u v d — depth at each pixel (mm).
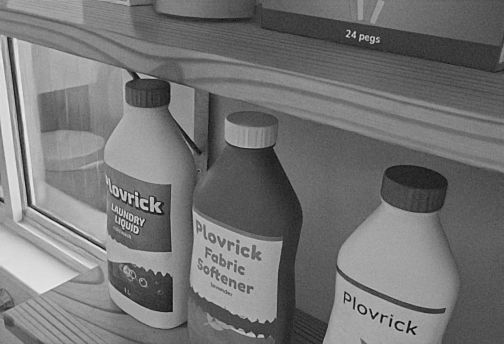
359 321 393
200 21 390
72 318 569
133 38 322
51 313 575
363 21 324
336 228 552
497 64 282
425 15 299
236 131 408
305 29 352
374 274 372
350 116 246
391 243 362
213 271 459
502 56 284
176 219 517
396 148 485
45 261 1079
